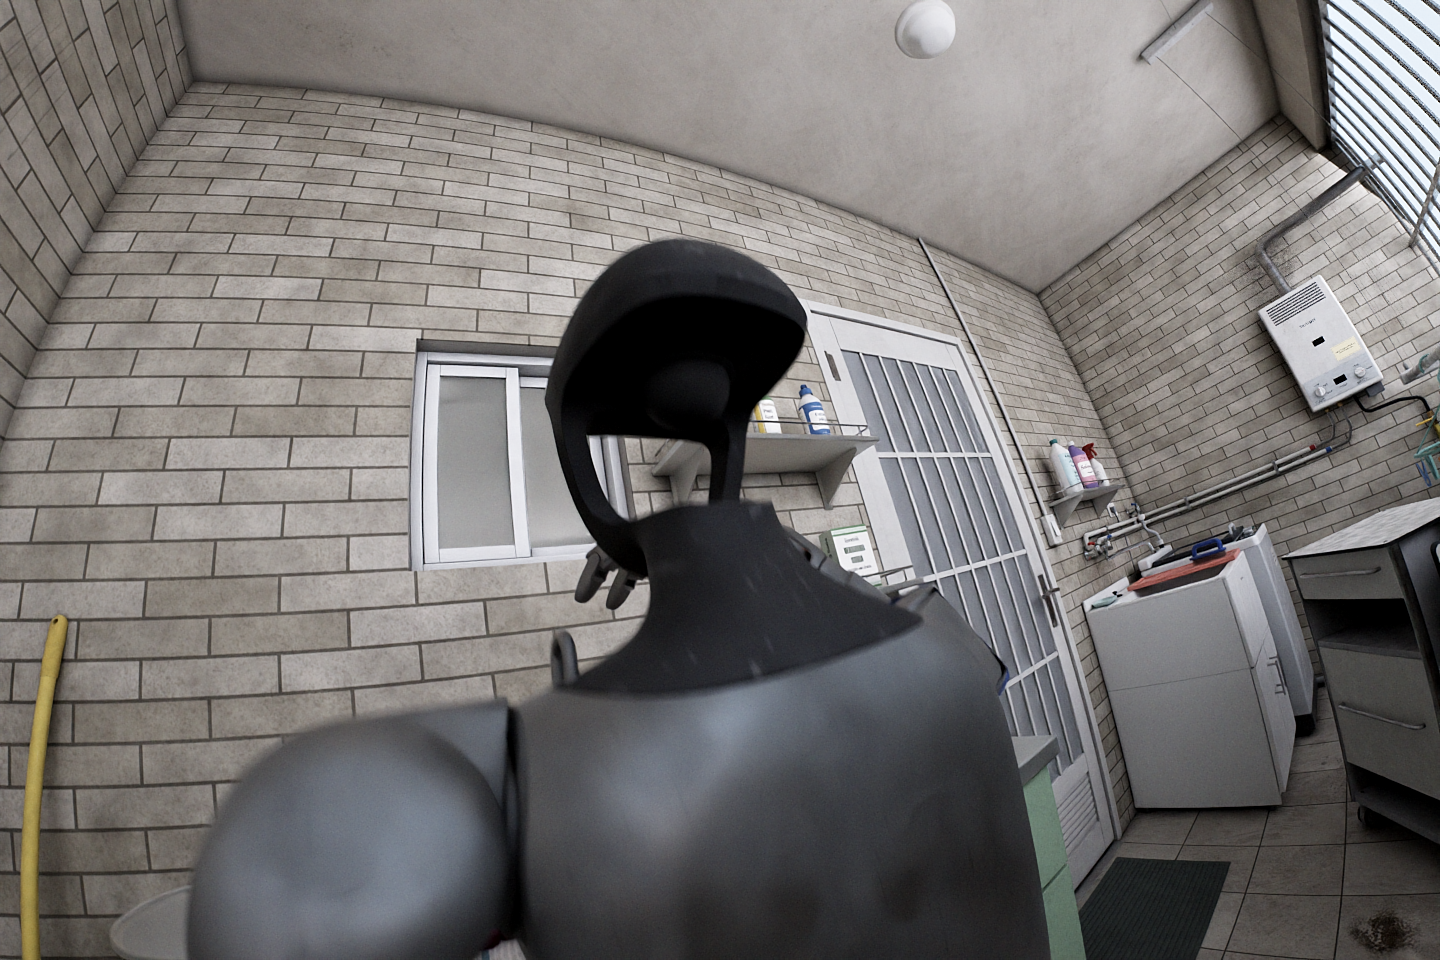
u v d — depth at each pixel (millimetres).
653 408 225
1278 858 828
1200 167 1944
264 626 603
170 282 681
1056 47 1342
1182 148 1818
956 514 1551
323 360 806
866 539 1119
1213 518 2084
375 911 70
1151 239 2284
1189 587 1363
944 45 1259
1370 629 805
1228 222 1906
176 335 663
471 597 792
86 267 586
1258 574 1521
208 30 737
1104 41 1308
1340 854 699
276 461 702
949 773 143
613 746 111
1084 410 2553
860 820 119
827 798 118
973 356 2044
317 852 72
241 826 67
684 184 1565
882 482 1418
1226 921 738
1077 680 1534
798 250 1709
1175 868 1024
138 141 680
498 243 1112
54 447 488
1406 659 619
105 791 383
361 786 88
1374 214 1299
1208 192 1967
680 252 189
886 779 130
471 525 901
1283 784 1006
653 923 86
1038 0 1175
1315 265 1572
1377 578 700
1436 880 437
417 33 990
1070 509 1820
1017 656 1430
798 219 1810
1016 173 1939
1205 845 1054
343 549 713
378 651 682
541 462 1061
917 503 1474
